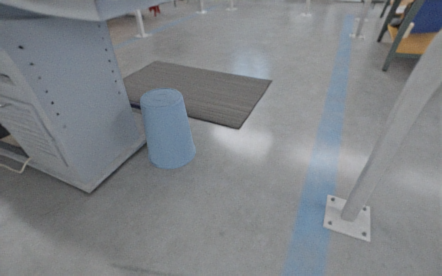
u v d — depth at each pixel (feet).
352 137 4.755
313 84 6.611
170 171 4.090
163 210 3.482
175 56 8.517
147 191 3.761
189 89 6.440
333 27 11.386
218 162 4.244
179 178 3.961
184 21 12.666
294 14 13.688
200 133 4.931
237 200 3.597
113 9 1.864
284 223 3.294
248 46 9.263
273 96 6.122
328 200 3.551
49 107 2.881
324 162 4.214
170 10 15.132
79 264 2.886
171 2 17.563
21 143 3.655
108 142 3.913
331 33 10.564
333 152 4.416
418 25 7.878
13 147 4.083
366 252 2.955
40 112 2.899
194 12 14.347
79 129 3.354
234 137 4.809
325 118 5.293
